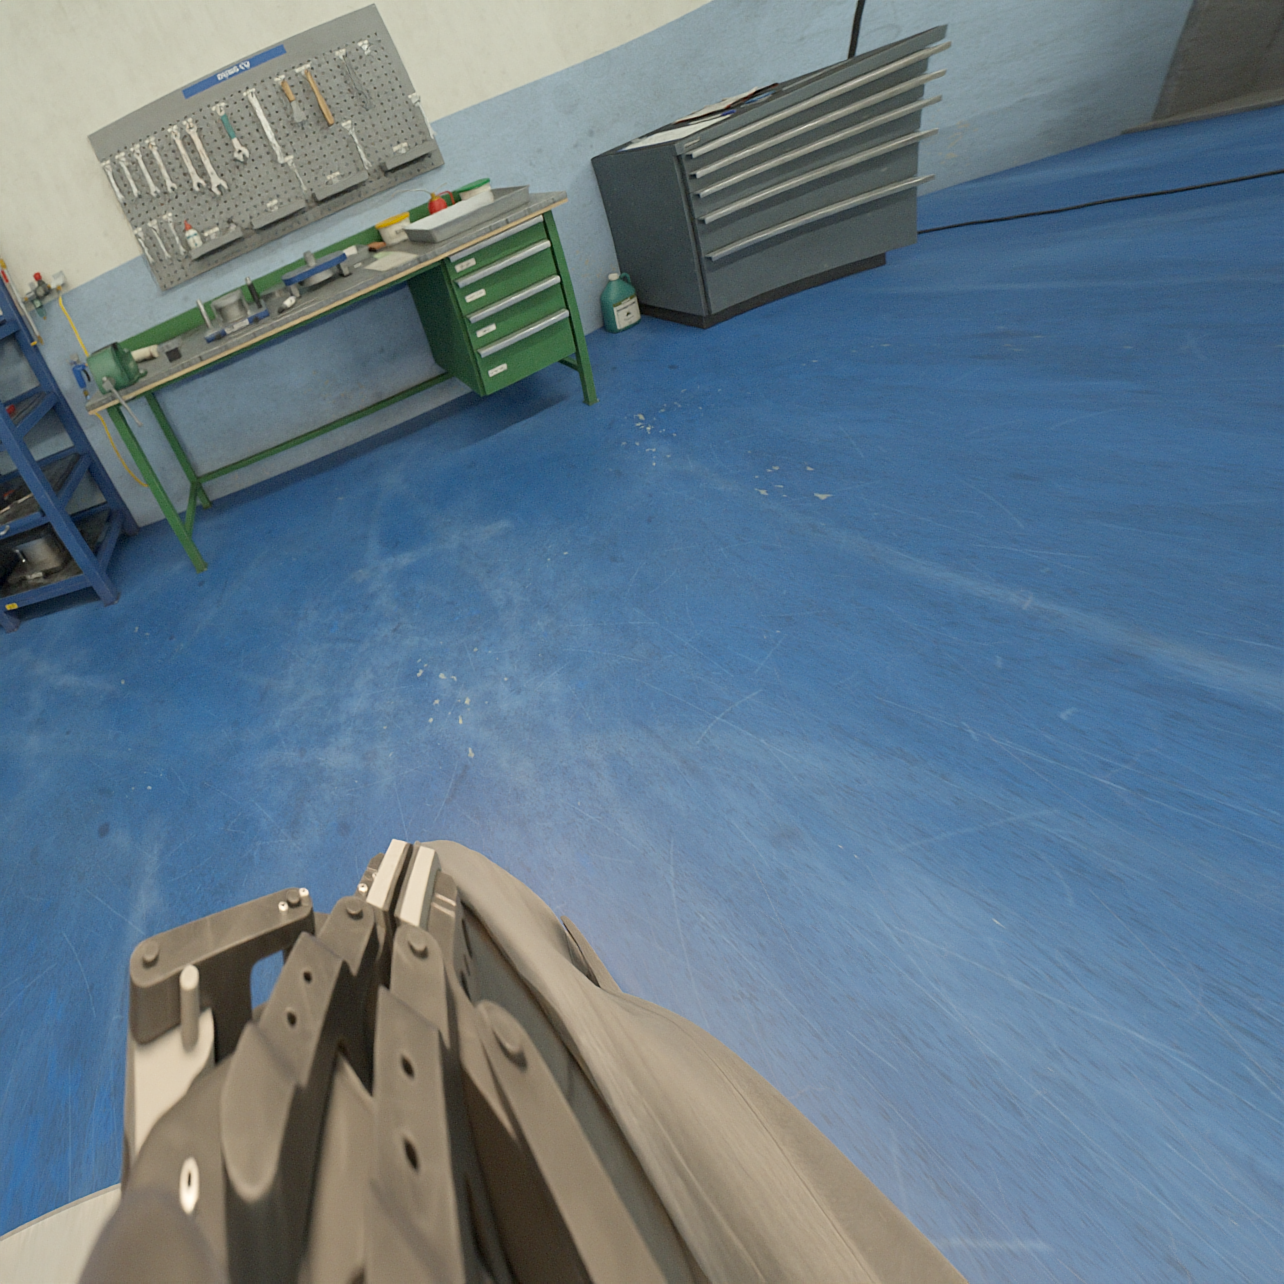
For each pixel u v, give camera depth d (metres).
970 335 1.294
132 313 2.370
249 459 2.461
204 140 2.134
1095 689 0.750
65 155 2.202
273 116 2.091
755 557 0.961
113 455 2.561
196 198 2.200
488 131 2.057
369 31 1.967
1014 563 0.867
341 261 1.823
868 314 1.469
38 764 1.352
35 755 1.393
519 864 0.718
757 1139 0.183
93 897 0.934
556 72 1.957
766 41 1.864
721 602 0.914
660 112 1.957
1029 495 0.949
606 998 0.171
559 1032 0.136
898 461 1.045
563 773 0.790
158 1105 0.098
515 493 1.580
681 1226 0.129
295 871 0.835
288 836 0.901
